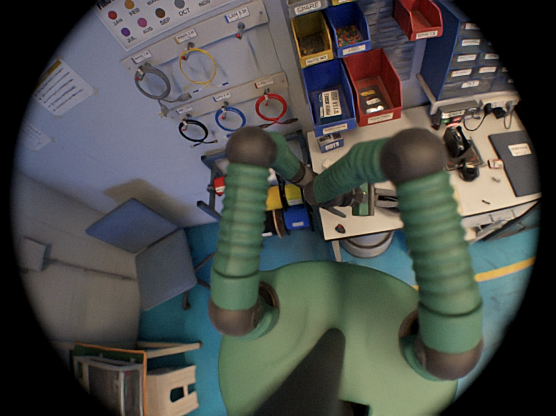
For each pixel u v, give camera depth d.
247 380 0.493
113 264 1.857
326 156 1.057
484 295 1.333
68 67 0.728
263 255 1.899
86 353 1.215
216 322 0.418
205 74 0.855
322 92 0.937
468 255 0.296
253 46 0.774
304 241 1.848
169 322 1.890
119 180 1.439
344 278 0.528
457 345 0.284
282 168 0.575
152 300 1.504
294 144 1.265
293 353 0.492
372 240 1.450
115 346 1.570
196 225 2.214
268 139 0.405
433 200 0.293
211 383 1.599
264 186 0.412
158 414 1.194
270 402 0.096
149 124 1.051
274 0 0.643
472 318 0.276
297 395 0.108
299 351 0.490
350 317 0.490
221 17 0.665
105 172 1.347
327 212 0.947
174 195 1.671
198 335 1.778
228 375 0.510
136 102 0.931
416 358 0.356
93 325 1.549
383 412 0.396
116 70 0.788
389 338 0.452
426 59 0.799
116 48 0.713
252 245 0.414
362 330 0.473
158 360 1.777
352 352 0.461
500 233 1.223
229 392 0.493
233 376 0.505
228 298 0.406
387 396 0.407
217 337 1.732
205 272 1.986
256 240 0.414
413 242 0.321
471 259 0.293
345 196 0.602
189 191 1.636
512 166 0.777
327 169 0.515
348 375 0.444
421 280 0.323
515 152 0.791
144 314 1.986
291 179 0.709
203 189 1.626
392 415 0.388
